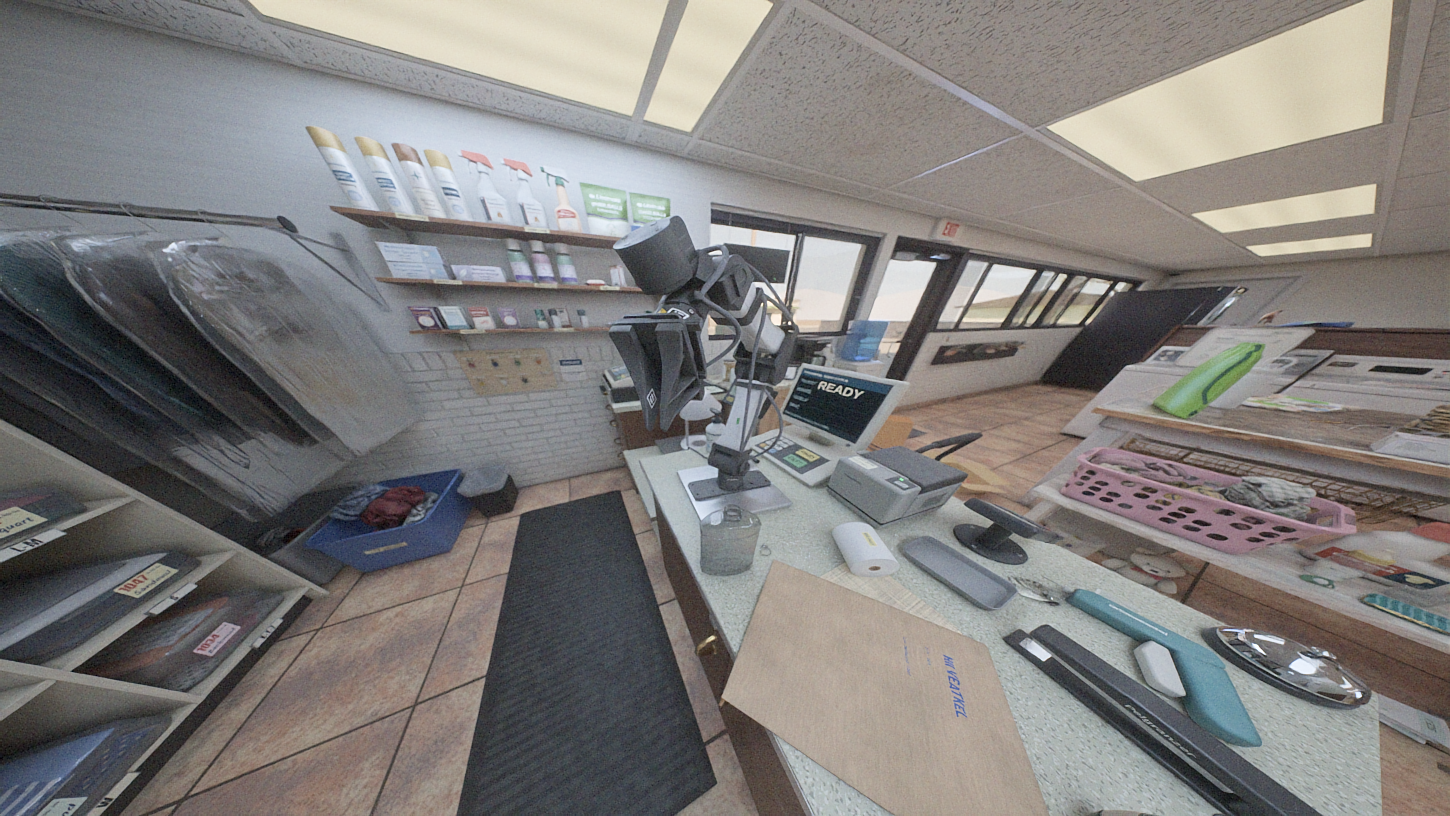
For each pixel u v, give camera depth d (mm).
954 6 629
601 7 637
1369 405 1580
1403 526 1507
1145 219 2007
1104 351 4011
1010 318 3241
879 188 1520
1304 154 1204
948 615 374
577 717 778
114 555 792
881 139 1101
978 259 2436
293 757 713
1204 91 871
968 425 2908
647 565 1266
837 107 934
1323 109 946
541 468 1825
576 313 1400
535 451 1741
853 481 548
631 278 1410
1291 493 828
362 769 695
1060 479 1300
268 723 773
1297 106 933
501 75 816
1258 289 3791
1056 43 711
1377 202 1702
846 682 303
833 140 1108
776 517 556
